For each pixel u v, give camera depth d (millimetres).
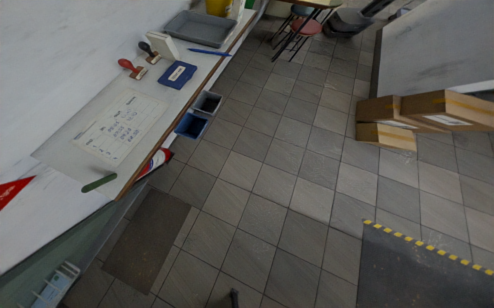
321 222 910
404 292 770
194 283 795
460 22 969
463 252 841
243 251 852
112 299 771
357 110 1239
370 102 1161
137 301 767
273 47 1612
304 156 1088
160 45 265
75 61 223
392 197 966
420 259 826
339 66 1479
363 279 794
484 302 752
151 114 265
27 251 346
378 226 898
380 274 802
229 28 367
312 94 1333
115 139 244
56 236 417
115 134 248
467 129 814
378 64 1413
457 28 966
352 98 1309
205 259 839
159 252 850
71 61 218
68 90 236
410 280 790
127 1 245
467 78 793
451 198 960
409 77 1080
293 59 1529
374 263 821
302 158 1084
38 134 231
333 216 923
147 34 246
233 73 1452
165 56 310
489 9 867
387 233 880
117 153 234
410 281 788
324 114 1241
